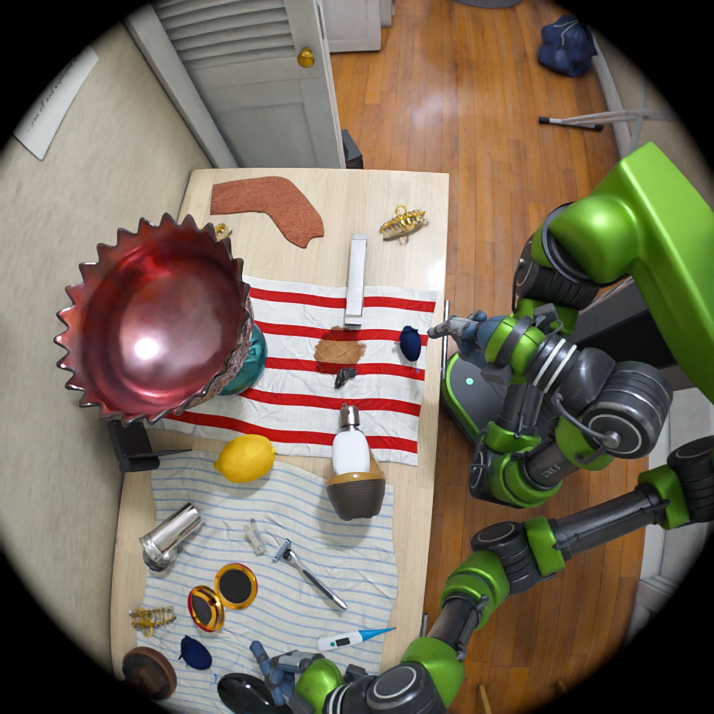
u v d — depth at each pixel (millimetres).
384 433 586
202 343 509
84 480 518
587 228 433
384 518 557
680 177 415
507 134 1661
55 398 459
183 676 522
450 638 396
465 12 1889
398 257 651
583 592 1213
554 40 1587
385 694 307
